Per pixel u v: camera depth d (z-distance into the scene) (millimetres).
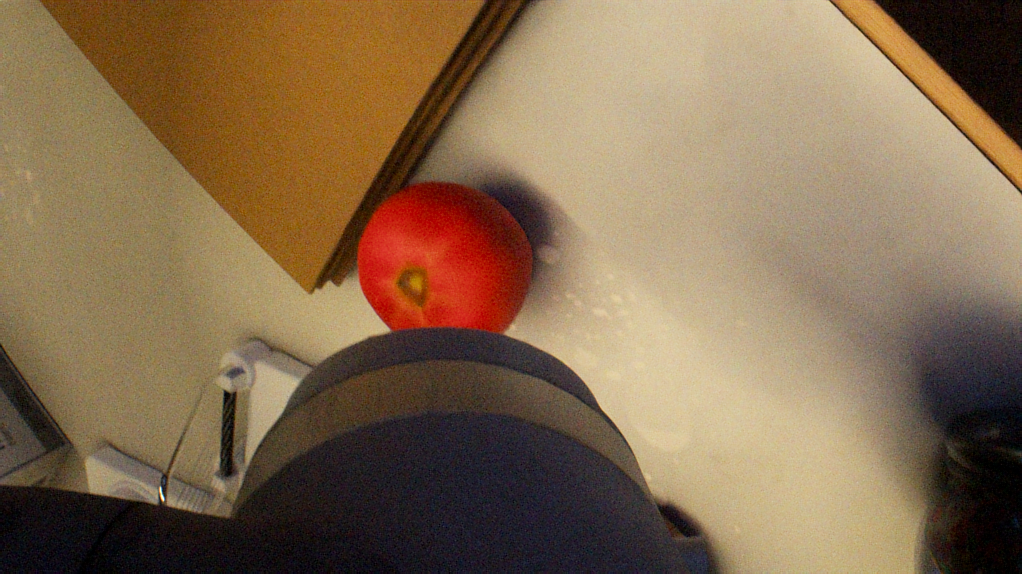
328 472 92
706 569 140
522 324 316
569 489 101
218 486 290
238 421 329
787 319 311
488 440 104
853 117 300
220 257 318
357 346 157
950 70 1151
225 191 286
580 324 314
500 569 79
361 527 79
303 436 103
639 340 314
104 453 331
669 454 321
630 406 318
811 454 318
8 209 322
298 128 281
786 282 309
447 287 255
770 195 305
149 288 323
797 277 309
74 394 334
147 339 327
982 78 1151
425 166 308
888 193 303
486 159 307
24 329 331
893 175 302
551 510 94
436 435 102
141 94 282
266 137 282
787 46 297
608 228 309
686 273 310
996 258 305
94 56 281
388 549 76
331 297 318
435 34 274
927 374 312
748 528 324
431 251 256
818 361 313
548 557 84
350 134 280
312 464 95
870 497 320
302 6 274
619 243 309
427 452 97
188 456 334
